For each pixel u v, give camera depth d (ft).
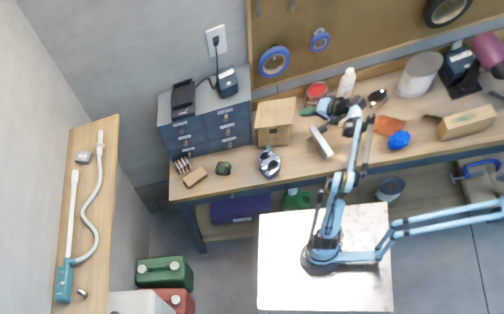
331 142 4.898
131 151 6.832
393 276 6.421
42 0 4.230
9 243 3.976
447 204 5.791
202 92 4.996
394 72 4.735
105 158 4.876
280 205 7.049
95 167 4.923
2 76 3.985
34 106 4.541
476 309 5.789
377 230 4.751
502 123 4.063
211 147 5.588
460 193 5.746
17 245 4.106
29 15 4.416
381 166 4.771
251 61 4.715
